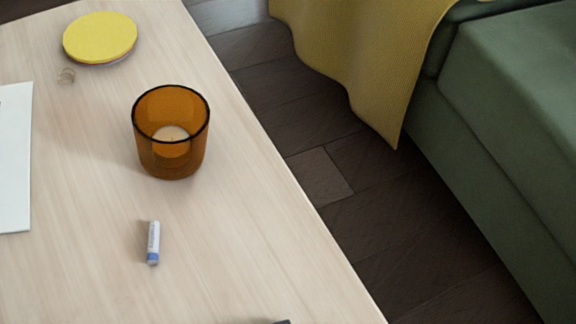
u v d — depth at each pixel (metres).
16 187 0.541
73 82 0.639
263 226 0.558
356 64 1.082
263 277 0.526
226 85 0.663
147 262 0.511
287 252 0.544
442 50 0.894
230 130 0.624
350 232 1.098
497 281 1.067
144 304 0.494
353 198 1.145
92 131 0.600
